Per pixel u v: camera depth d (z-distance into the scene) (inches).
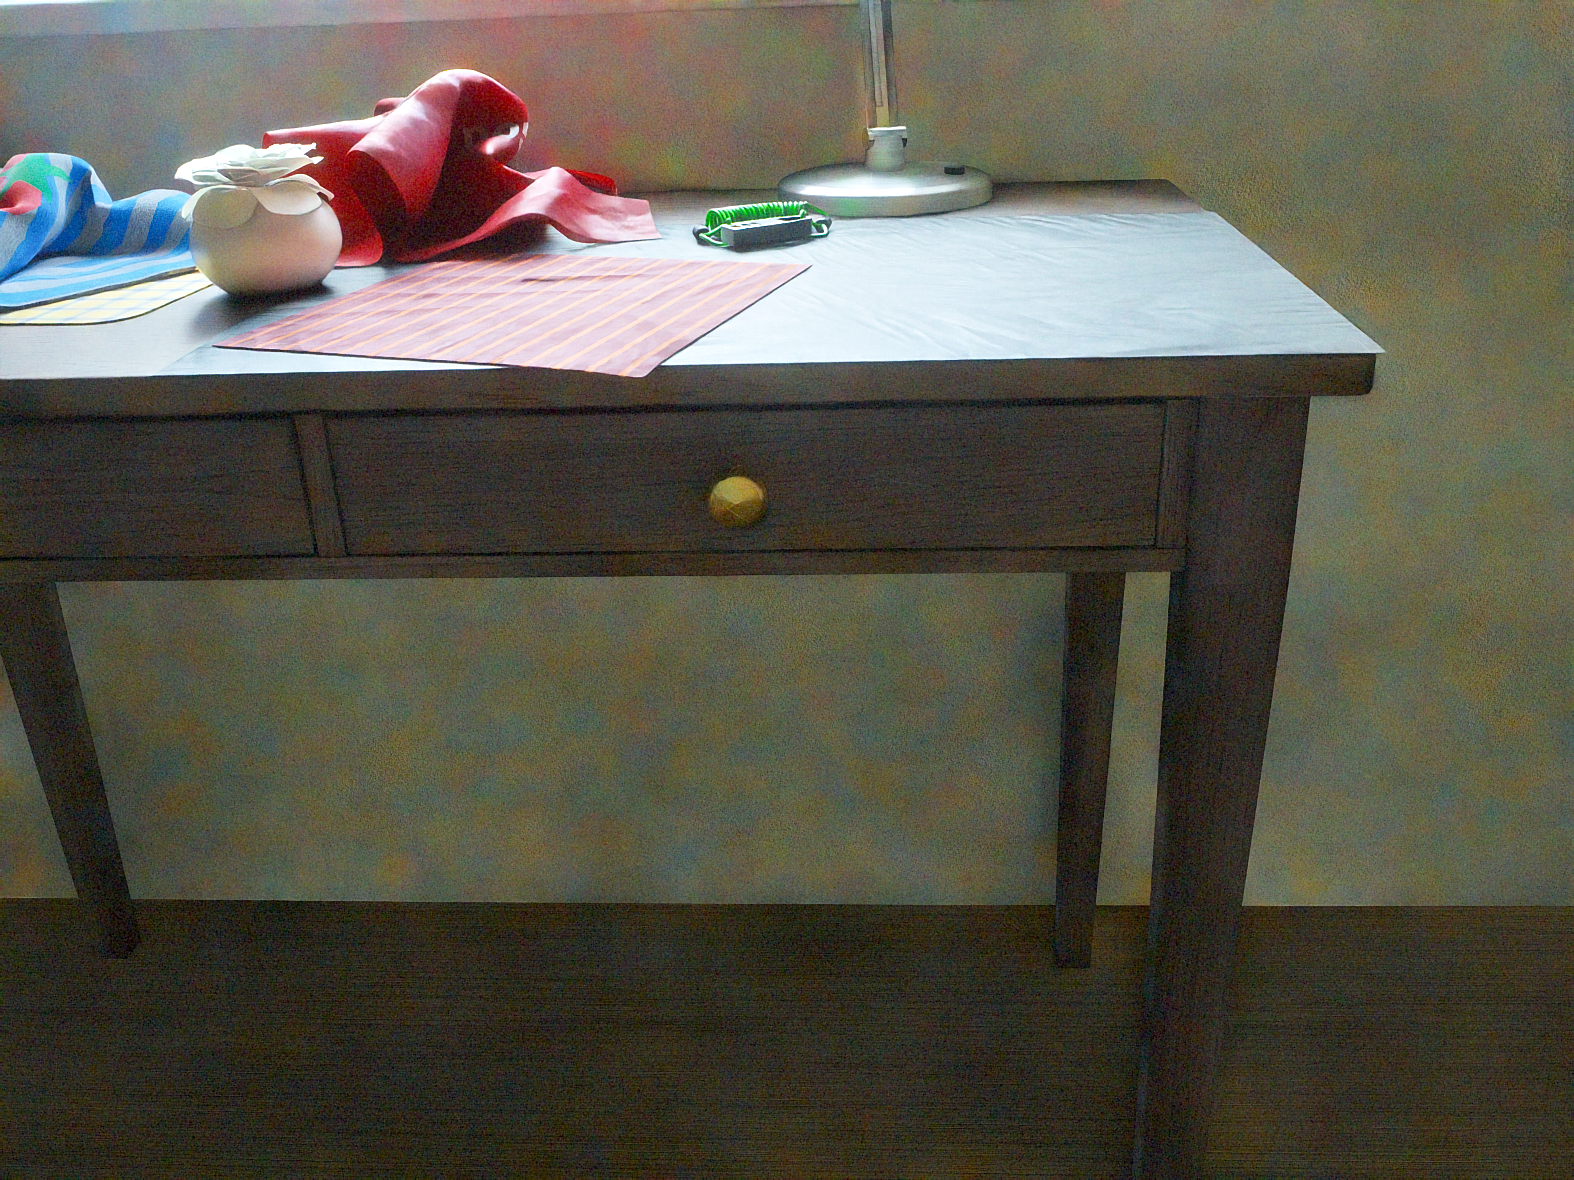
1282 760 57.47
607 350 29.13
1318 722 56.68
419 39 47.95
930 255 36.85
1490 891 59.50
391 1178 48.50
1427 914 59.44
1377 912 59.68
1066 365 27.83
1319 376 27.65
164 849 62.28
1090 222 40.26
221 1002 56.99
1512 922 58.75
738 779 59.21
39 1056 54.45
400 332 31.13
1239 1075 51.52
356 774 60.13
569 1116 50.85
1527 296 49.44
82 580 32.71
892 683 56.99
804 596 55.64
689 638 56.66
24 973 59.00
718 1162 48.70
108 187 50.55
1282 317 29.95
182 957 59.65
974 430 30.03
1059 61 47.16
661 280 34.98
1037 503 30.62
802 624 56.14
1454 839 58.56
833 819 59.76
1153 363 27.72
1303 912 59.87
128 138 49.81
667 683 57.54
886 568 31.51
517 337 30.36
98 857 57.49
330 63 48.42
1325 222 48.80
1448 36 46.18
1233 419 29.06
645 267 36.44
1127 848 59.58
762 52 47.55
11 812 61.93
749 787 59.34
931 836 59.85
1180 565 31.11
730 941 59.48
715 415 30.20
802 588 55.50
